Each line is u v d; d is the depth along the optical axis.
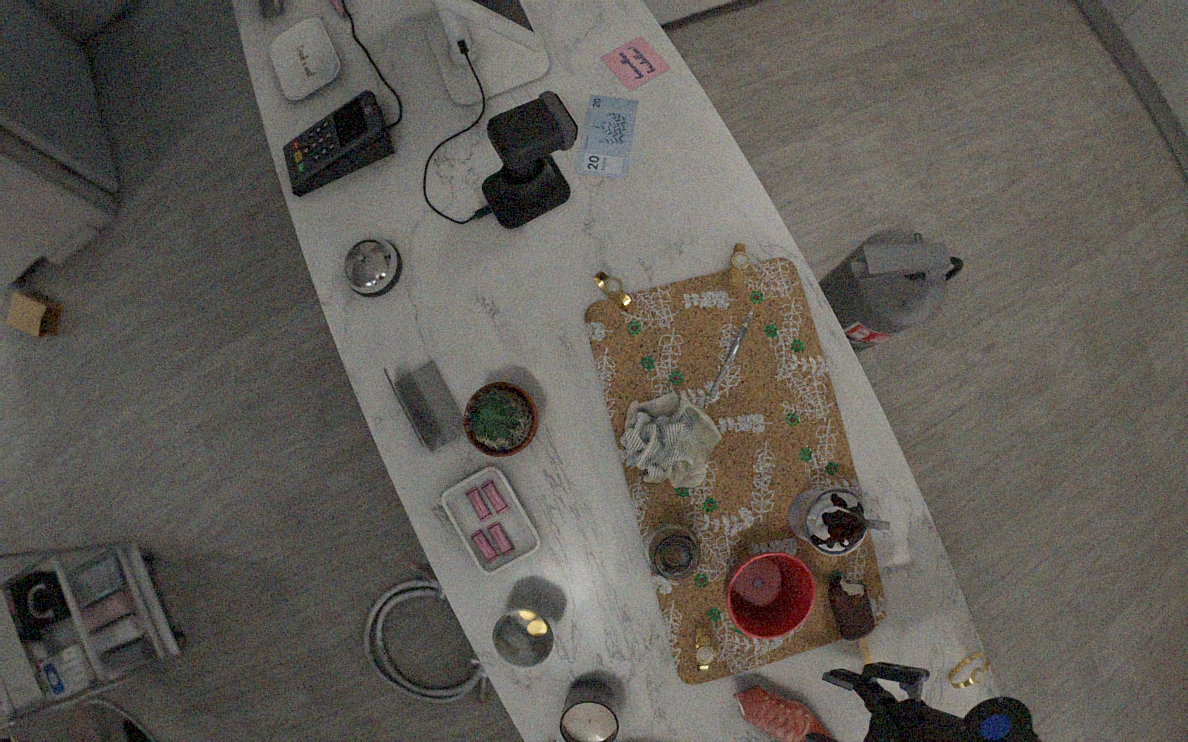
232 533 1.713
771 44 1.899
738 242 0.877
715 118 0.903
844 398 0.847
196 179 1.867
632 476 0.834
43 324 1.811
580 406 0.850
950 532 1.691
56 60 1.657
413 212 0.889
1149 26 1.615
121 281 1.825
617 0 0.934
